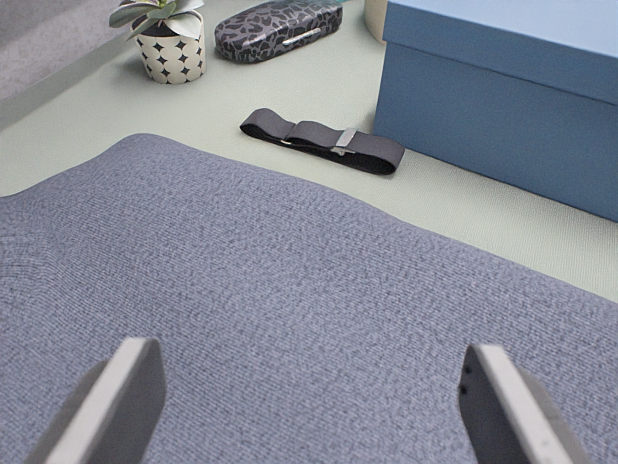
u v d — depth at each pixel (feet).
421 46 0.989
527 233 1.013
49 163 1.126
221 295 0.753
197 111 1.296
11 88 1.506
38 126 1.227
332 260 0.801
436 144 1.149
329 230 0.830
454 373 0.687
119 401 0.287
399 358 0.691
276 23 1.471
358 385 0.647
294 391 0.643
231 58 1.463
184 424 0.653
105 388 0.297
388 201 1.070
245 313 0.728
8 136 1.194
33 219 0.957
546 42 0.860
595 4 0.973
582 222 1.041
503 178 1.115
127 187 0.924
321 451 0.590
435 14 0.930
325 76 1.448
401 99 1.114
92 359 0.734
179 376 0.695
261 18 1.479
